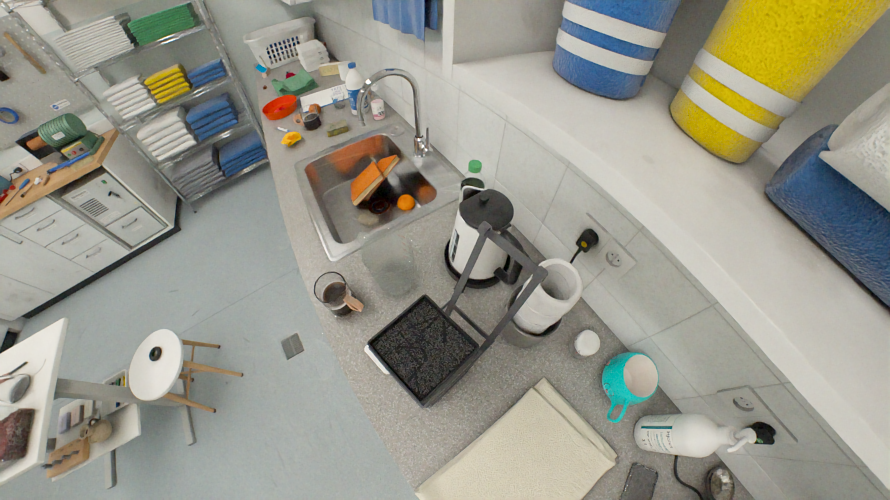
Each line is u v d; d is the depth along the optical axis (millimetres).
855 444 63
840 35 79
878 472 55
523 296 396
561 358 601
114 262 1471
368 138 1065
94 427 644
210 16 1276
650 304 497
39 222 919
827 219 109
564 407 519
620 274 534
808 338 86
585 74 199
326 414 1185
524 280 722
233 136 2040
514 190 746
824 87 140
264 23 1570
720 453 424
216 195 2035
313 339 1417
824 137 107
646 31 153
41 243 974
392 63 981
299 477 976
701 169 163
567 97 202
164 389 767
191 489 831
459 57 227
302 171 932
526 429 489
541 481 424
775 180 151
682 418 379
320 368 1326
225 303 1474
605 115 190
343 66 1333
